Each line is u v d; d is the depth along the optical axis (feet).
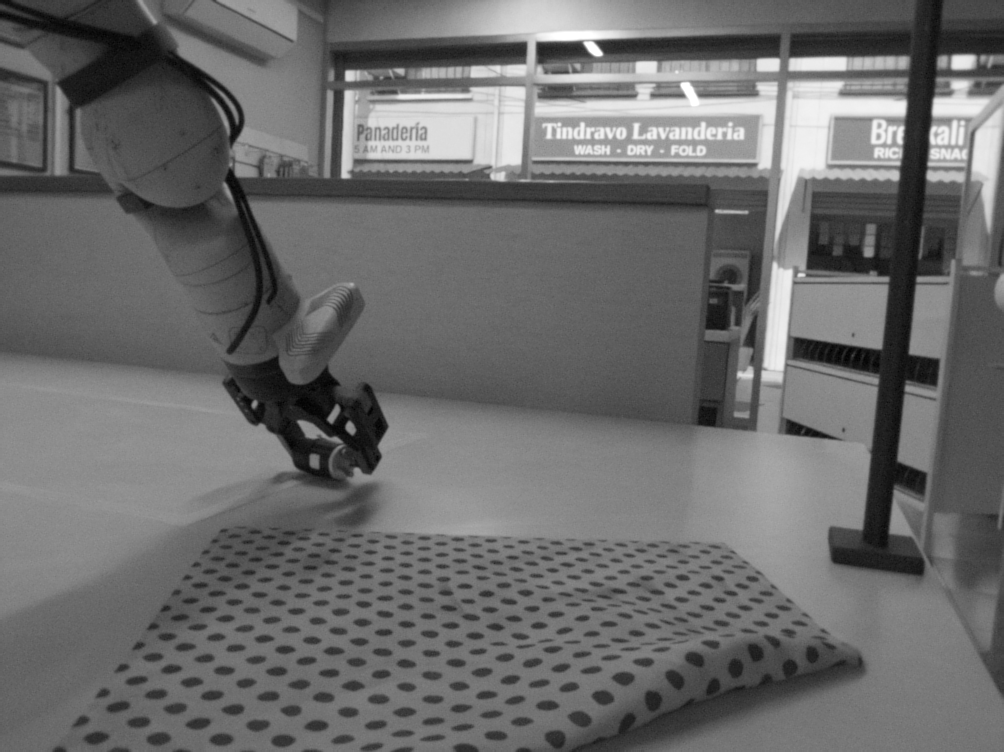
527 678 1.204
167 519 1.941
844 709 1.213
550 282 4.232
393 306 4.526
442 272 4.418
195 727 1.058
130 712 1.082
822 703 1.228
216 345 2.008
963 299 9.480
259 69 15.018
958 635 1.514
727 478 2.756
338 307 2.012
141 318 5.086
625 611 1.473
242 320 1.930
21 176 5.251
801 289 13.322
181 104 1.574
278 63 15.537
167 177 1.598
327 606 1.472
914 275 1.874
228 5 13.074
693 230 3.983
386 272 4.524
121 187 1.789
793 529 2.177
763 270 14.491
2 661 1.201
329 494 2.259
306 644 1.321
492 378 4.374
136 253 5.060
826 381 12.330
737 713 1.186
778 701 1.228
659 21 14.717
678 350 4.052
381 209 4.504
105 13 1.444
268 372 2.045
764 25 14.158
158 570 1.612
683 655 1.198
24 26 1.382
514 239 4.275
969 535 12.265
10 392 3.635
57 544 1.720
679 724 1.147
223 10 13.036
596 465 2.844
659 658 1.191
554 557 1.828
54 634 1.302
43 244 5.297
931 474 9.601
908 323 1.884
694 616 1.531
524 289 4.279
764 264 14.478
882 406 1.914
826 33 13.930
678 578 1.726
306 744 1.034
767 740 1.116
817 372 12.712
